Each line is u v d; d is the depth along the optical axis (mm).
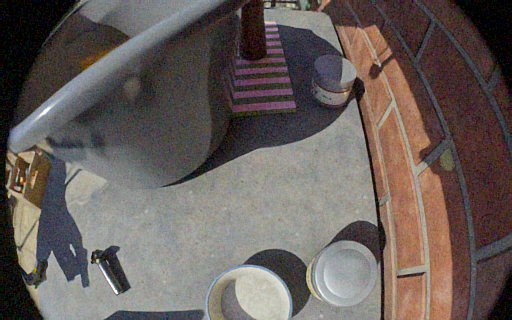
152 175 256
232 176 331
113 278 257
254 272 262
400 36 247
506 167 98
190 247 292
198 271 280
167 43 104
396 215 288
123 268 277
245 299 262
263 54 422
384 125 327
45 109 82
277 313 255
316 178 329
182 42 110
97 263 258
